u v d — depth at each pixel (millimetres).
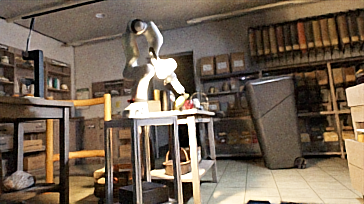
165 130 6055
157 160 5149
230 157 4808
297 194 2341
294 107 3507
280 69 4513
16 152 2330
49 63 5364
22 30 4850
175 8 4519
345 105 4100
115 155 5138
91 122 5397
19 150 2342
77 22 4843
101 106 5819
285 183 2749
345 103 4176
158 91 2729
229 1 4393
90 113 5891
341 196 2208
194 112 2100
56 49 5655
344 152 3991
